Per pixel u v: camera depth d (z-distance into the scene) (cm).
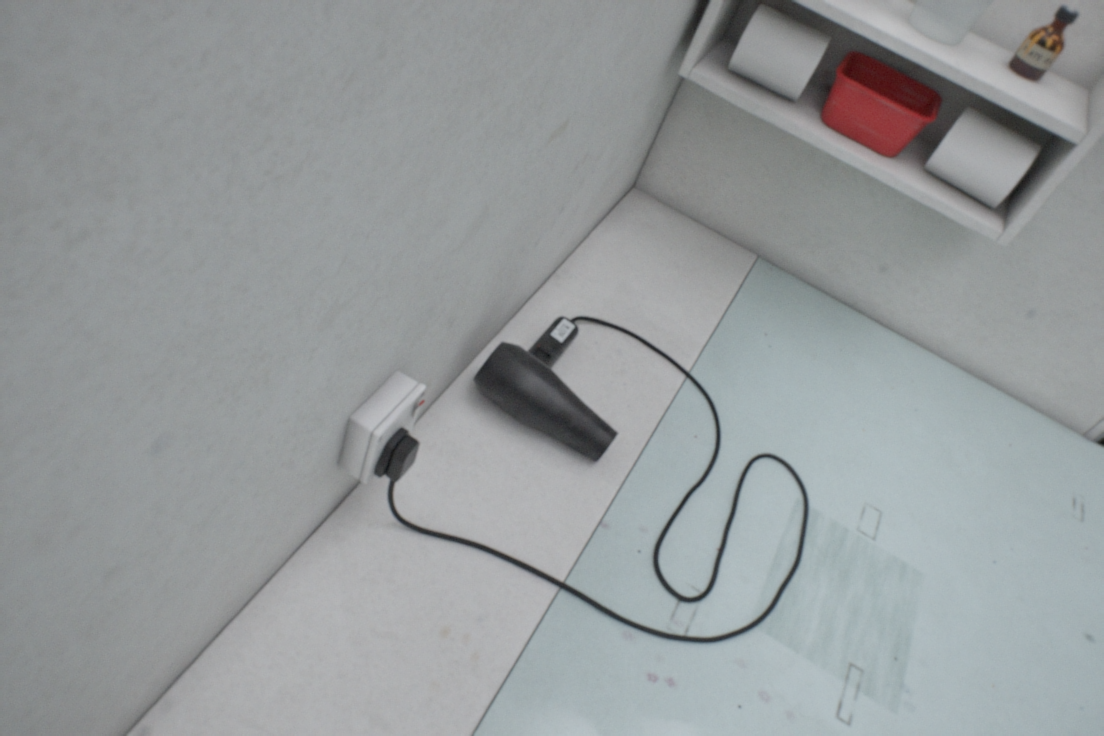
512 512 106.4
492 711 89.3
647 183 161.7
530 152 92.6
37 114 32.9
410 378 92.0
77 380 44.1
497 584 99.2
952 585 118.7
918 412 141.8
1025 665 113.0
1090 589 125.7
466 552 100.9
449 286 92.8
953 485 132.4
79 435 46.8
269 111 46.2
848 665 105.3
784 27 125.1
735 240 160.1
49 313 39.5
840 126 127.5
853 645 107.4
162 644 74.8
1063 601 122.6
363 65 52.2
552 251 130.3
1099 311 138.3
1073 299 139.0
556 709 91.3
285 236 55.1
